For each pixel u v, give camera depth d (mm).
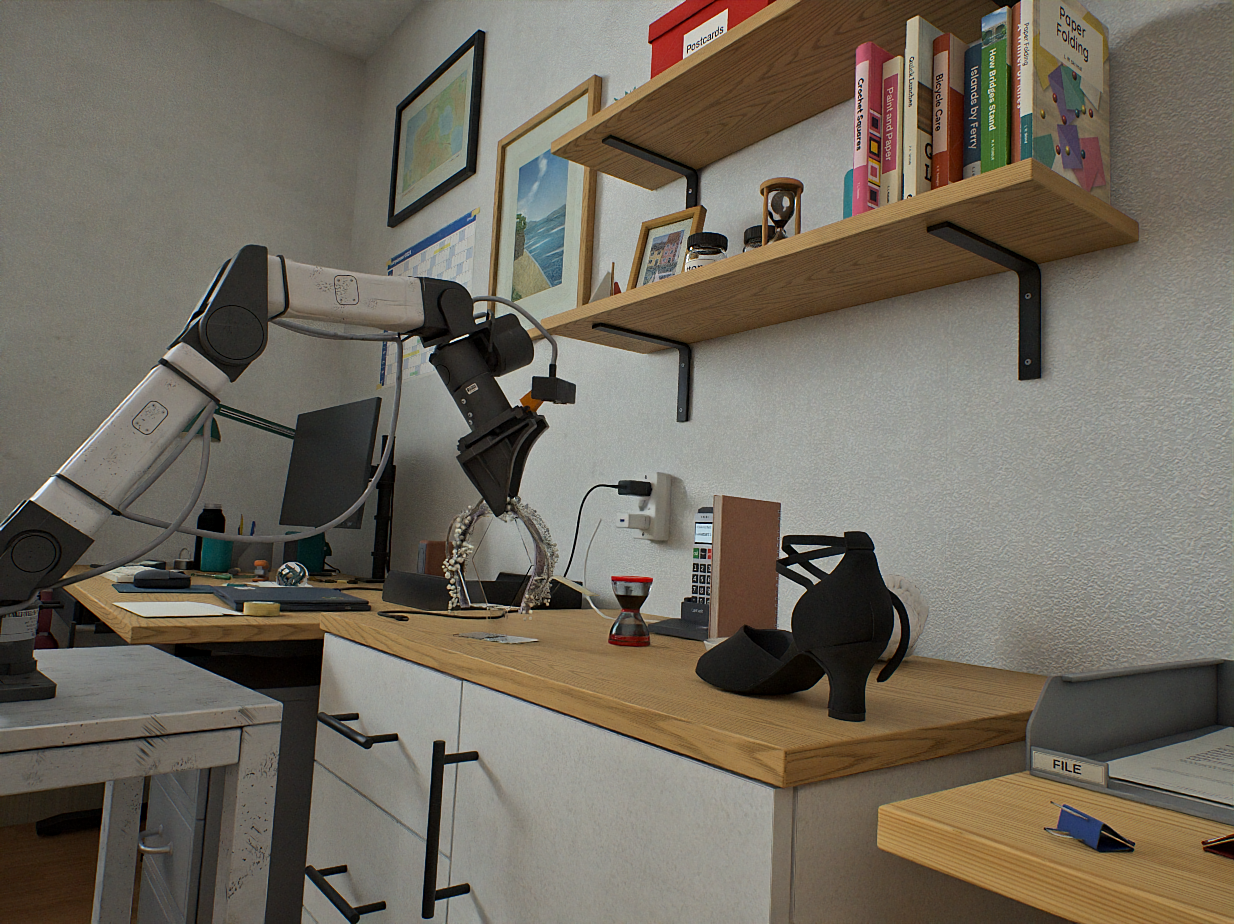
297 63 2953
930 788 651
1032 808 508
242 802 696
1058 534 972
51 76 2514
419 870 935
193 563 2465
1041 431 999
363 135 3047
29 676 729
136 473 803
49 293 2486
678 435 1516
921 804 505
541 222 1956
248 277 853
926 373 1129
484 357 1069
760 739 565
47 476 2462
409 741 986
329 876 1141
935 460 1106
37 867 2092
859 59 1022
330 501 2185
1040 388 1005
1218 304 867
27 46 2482
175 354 823
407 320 976
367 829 1057
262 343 859
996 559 1027
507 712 821
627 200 1711
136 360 2613
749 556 1033
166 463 805
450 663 916
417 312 980
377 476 984
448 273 2354
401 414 2524
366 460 2063
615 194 1747
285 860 1387
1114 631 915
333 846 1140
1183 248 898
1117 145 962
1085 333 970
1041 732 597
